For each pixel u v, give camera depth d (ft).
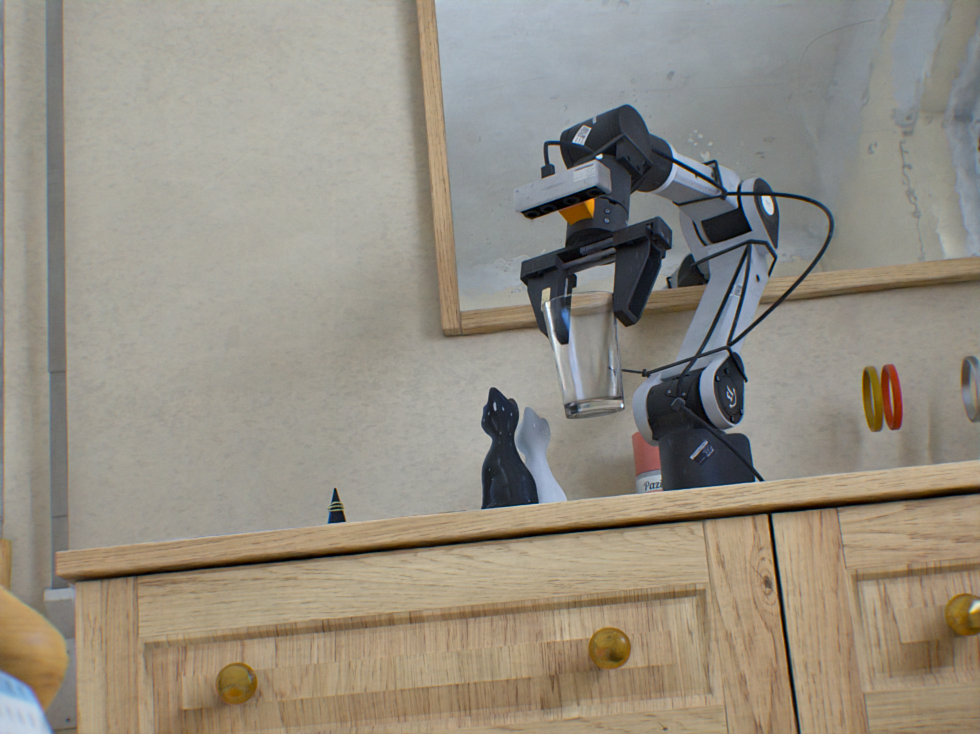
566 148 5.497
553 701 4.632
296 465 6.462
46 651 1.500
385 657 4.684
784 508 4.711
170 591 4.787
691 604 4.674
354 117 6.856
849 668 4.563
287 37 6.985
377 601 4.727
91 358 6.659
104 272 6.758
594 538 4.724
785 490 4.675
